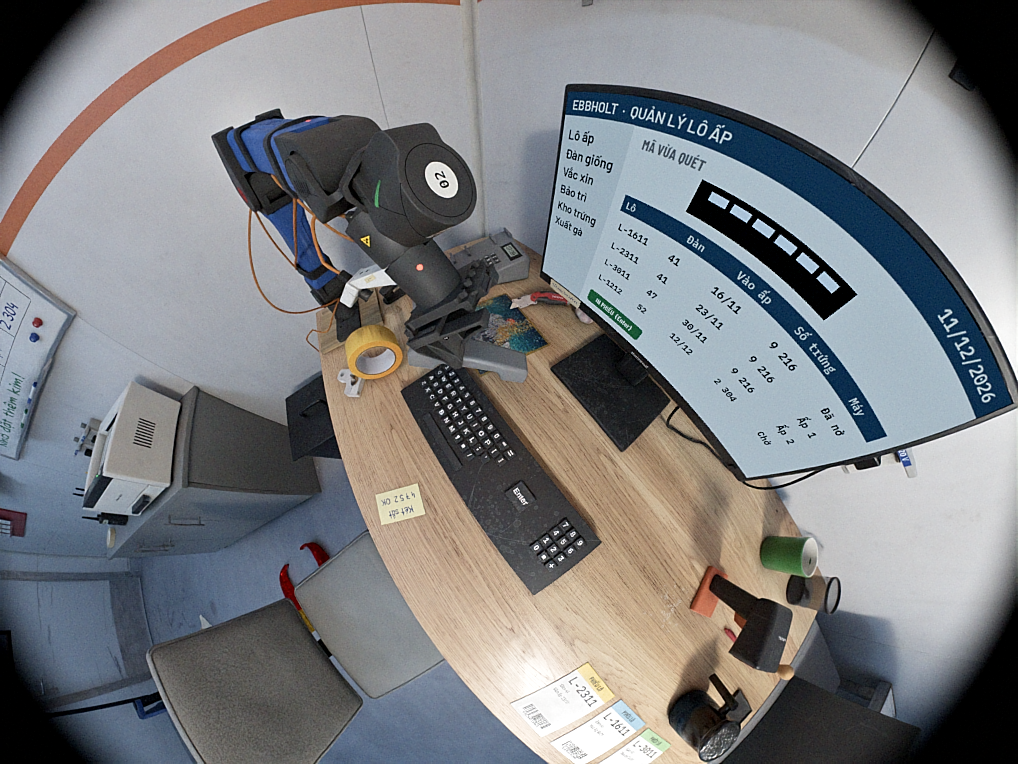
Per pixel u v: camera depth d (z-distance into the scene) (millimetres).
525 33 161
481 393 388
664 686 132
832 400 85
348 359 342
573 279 342
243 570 643
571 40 140
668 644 175
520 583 256
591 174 198
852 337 59
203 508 388
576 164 203
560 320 496
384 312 526
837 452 83
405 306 533
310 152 75
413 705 416
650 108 98
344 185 89
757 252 108
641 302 255
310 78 160
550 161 390
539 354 449
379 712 365
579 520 283
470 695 469
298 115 214
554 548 266
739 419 191
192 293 310
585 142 172
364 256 633
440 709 416
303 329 676
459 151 508
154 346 274
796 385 117
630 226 205
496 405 397
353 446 360
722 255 138
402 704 412
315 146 75
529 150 408
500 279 547
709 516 275
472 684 169
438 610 234
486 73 293
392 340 380
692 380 238
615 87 103
